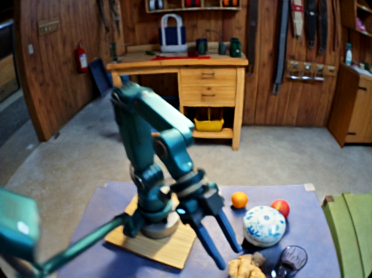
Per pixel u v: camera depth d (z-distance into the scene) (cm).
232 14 188.5
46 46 224.0
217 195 34.6
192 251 62.2
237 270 52.3
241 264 54.3
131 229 57.4
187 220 34.4
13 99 440.9
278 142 218.2
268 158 196.9
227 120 230.0
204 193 34.8
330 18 168.6
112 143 232.9
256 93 229.5
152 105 42.1
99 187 87.8
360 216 72.1
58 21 233.6
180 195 34.8
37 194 165.8
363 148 196.4
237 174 181.4
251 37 192.9
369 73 163.8
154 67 176.6
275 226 56.8
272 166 186.9
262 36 195.9
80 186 176.1
